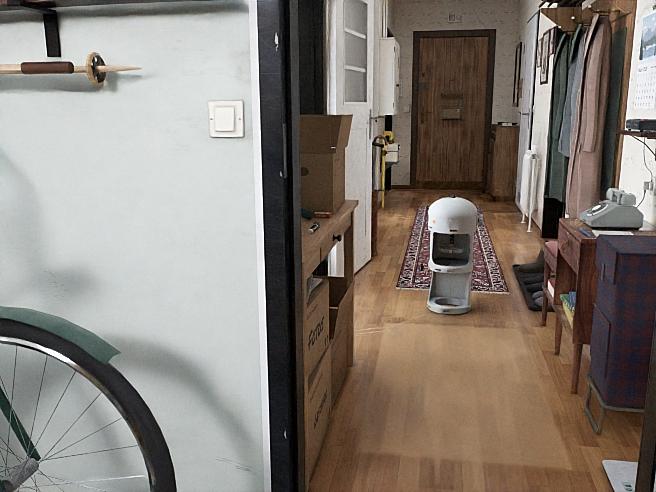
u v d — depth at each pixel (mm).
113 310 1542
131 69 1341
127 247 1497
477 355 2870
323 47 3648
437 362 2794
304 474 1725
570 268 2791
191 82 1380
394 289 3914
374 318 3378
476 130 8354
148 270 1500
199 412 1563
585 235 2382
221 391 1539
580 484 1888
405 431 2201
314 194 2255
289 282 1473
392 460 2021
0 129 1487
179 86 1387
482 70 8174
